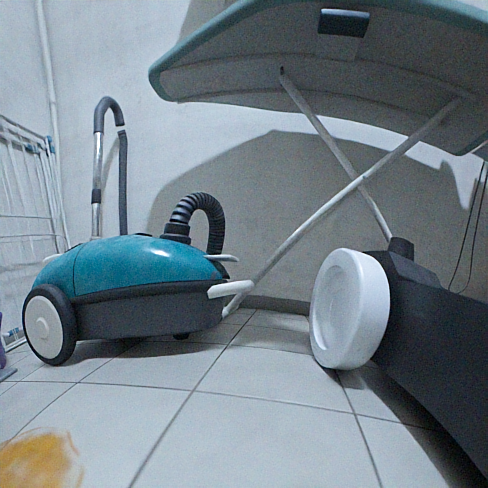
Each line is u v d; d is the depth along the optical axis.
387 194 0.427
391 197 0.431
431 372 0.186
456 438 0.158
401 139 0.252
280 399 0.265
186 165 0.460
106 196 0.529
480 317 0.110
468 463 0.194
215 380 0.295
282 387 0.290
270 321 0.646
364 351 0.267
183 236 0.291
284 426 0.224
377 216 0.388
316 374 0.335
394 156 0.224
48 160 0.307
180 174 0.489
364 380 0.339
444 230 0.437
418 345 0.200
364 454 0.198
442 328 0.160
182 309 0.311
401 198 0.419
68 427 0.204
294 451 0.197
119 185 0.477
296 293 0.792
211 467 0.177
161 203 0.580
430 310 0.170
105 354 0.382
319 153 0.379
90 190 0.493
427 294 0.168
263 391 0.278
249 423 0.224
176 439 0.200
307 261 0.698
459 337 0.140
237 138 0.372
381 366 0.278
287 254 0.694
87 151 0.351
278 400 0.263
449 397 0.165
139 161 0.429
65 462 0.167
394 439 0.220
